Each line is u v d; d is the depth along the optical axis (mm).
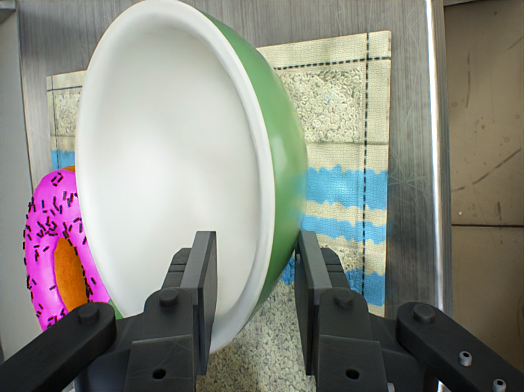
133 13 131
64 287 254
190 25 119
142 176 179
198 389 226
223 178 188
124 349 96
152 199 182
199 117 183
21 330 363
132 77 158
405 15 145
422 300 154
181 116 181
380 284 158
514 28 828
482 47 873
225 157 186
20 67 308
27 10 292
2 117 334
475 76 890
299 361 185
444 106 153
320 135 165
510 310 903
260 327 196
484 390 75
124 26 135
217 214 188
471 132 910
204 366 116
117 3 232
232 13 188
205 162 190
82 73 252
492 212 904
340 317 97
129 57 148
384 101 149
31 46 293
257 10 180
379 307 160
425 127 146
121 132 168
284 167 116
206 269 119
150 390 69
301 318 127
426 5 141
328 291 106
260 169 111
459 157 932
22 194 327
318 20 164
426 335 91
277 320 189
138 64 154
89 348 90
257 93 111
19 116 315
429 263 151
